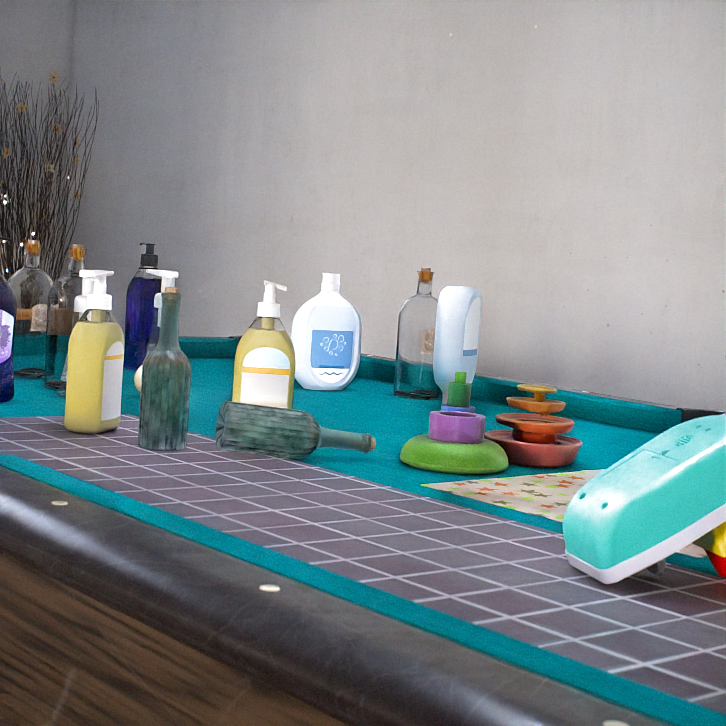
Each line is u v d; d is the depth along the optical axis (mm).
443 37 4187
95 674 1002
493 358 4025
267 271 4877
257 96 4925
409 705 730
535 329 3899
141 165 5533
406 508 1429
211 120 5149
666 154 3548
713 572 1235
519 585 1131
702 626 1041
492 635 832
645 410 2226
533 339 3905
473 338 2242
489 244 4038
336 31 4582
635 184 3626
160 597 916
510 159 3973
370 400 2400
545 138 3869
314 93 4673
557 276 3835
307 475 1584
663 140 3555
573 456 1792
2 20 5763
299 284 4735
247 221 4971
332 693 770
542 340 3878
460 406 1813
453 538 1297
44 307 2350
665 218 3551
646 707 716
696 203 3477
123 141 5642
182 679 912
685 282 3503
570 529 1190
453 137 4154
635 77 3625
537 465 1769
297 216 4744
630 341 3639
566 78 3809
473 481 1625
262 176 4901
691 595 1138
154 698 939
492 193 4028
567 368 3807
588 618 1042
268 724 839
